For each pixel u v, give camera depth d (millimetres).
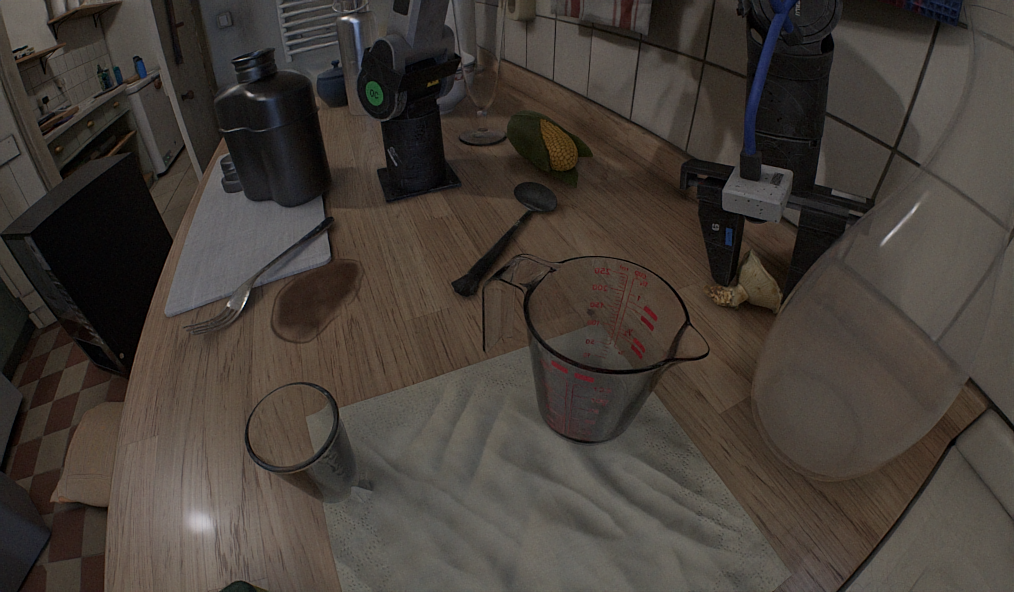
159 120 2608
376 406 261
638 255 386
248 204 451
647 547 199
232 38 1318
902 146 229
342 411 257
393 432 248
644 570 190
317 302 331
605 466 235
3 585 495
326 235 397
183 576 164
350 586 178
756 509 211
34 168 1059
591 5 455
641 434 251
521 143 498
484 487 225
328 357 290
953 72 170
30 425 1013
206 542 182
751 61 224
